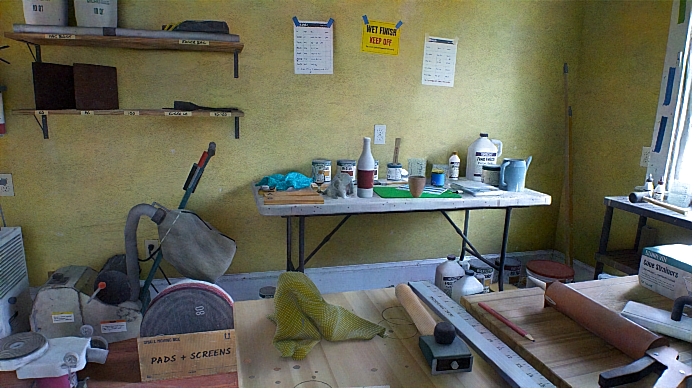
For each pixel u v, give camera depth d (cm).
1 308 180.6
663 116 228.0
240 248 250.0
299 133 245.0
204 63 223.1
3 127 197.7
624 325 68.5
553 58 280.2
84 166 217.7
